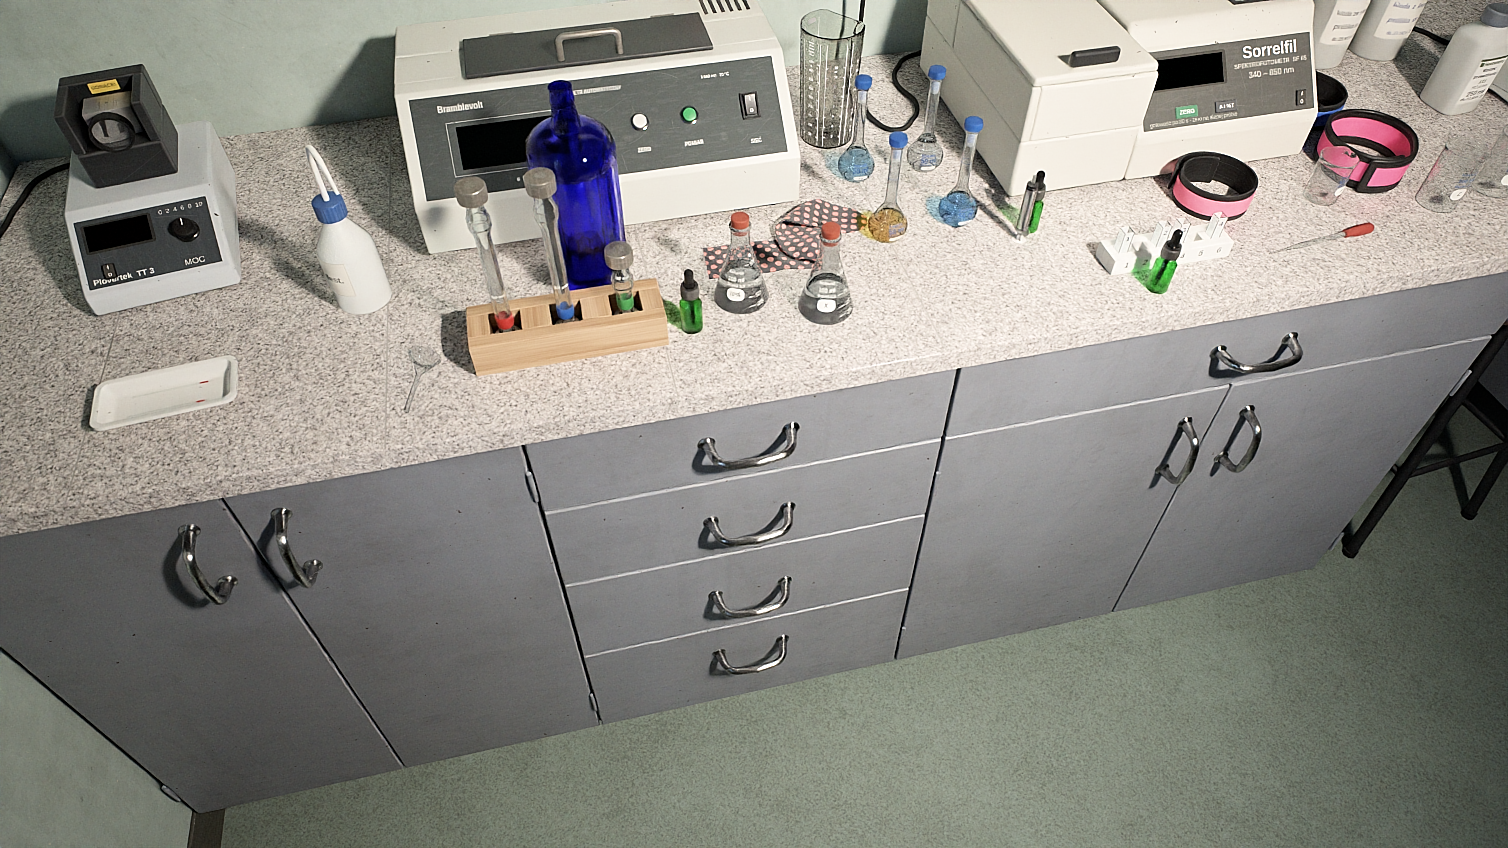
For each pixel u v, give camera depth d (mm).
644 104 1163
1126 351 1177
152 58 1270
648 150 1164
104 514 961
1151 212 1237
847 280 1154
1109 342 1157
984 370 1142
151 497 959
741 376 1051
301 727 1377
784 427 1131
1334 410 1387
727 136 1178
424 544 1141
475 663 1358
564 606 1305
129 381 1031
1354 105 1401
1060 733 1678
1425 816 1582
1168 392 1260
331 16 1283
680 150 1170
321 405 1026
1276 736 1672
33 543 996
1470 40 1317
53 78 1261
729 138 1178
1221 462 1400
